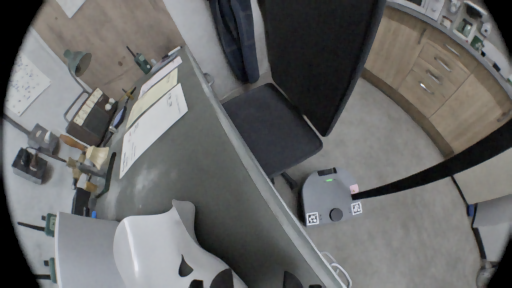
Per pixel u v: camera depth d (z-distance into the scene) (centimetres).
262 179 11.9
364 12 10.0
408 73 61.1
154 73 40.3
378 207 60.8
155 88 29.1
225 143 13.9
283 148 44.0
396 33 49.1
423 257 29.5
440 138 54.7
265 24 73.3
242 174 11.9
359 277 43.0
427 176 15.2
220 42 69.8
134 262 6.5
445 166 10.3
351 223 61.8
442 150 54.8
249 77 93.9
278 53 40.9
